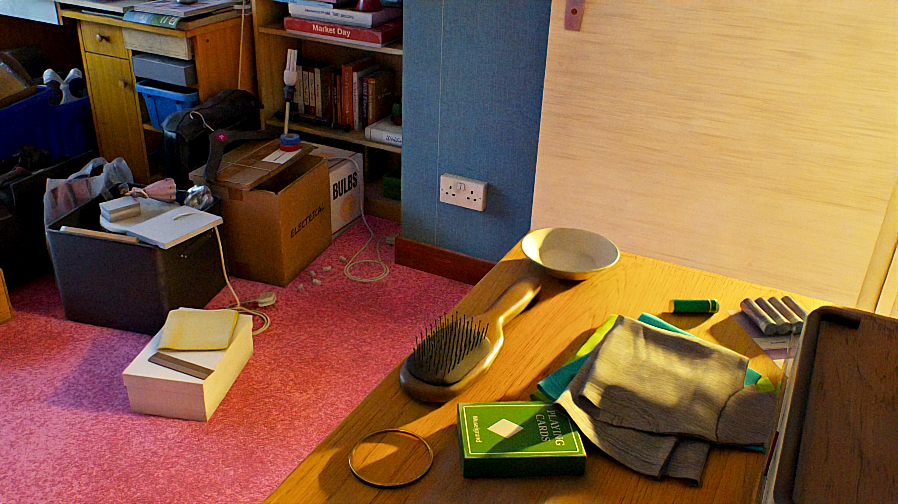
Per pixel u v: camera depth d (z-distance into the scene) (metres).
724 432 0.633
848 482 0.384
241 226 2.457
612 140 2.010
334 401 2.024
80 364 2.122
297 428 1.927
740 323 0.802
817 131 1.796
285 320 2.351
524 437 0.607
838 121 1.770
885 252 1.884
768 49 1.770
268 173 2.452
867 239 1.846
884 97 1.712
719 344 0.767
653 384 0.664
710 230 1.998
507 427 0.616
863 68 1.706
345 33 2.701
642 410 0.641
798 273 1.947
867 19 1.666
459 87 2.321
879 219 1.817
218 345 1.995
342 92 2.962
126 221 2.283
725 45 1.805
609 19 1.890
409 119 2.444
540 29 2.140
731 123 1.869
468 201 2.426
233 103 2.685
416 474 0.595
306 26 2.762
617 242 2.120
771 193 1.896
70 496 1.705
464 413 0.629
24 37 3.285
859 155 1.780
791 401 0.430
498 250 2.489
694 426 0.627
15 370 2.087
